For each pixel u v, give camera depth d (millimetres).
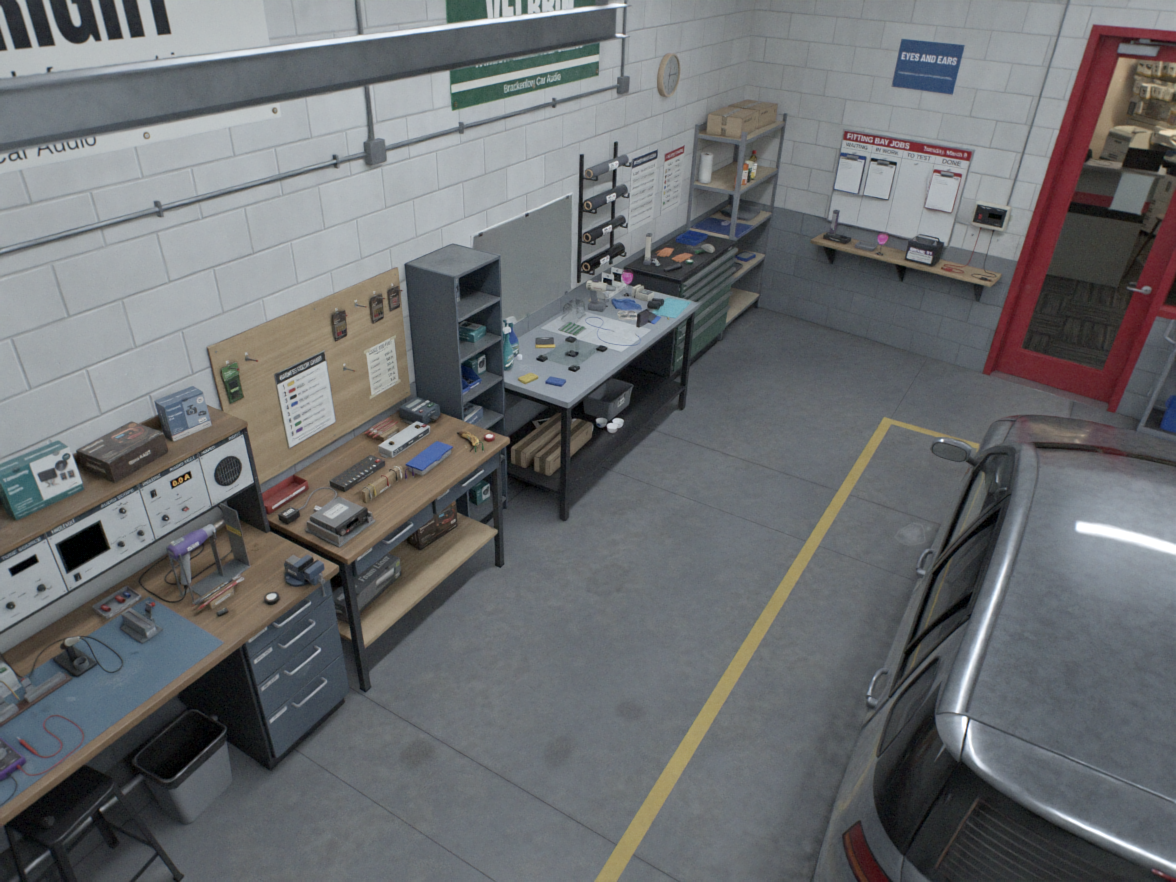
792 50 7147
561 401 4841
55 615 3252
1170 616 2573
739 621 4605
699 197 7413
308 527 3754
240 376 3670
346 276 4059
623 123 5886
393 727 3955
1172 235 6078
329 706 3871
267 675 3441
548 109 5069
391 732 3930
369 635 4067
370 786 3685
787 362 7330
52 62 2677
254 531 3757
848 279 7666
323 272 3925
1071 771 2185
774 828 3558
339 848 3438
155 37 2931
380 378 4465
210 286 3427
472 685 4181
